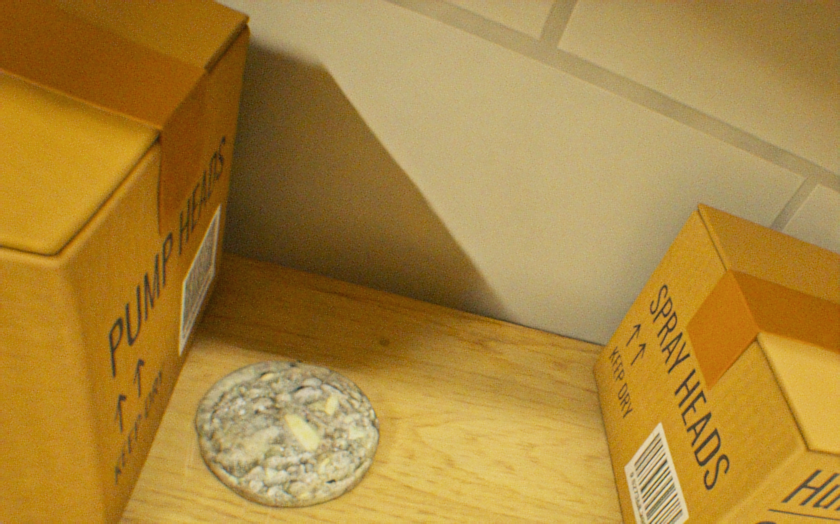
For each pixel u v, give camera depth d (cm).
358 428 32.3
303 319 37.2
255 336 34.8
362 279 42.7
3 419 18.4
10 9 19.8
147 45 21.8
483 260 43.0
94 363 18.3
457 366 40.3
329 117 34.5
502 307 46.2
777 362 28.6
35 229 14.8
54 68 18.8
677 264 38.1
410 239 41.0
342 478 30.4
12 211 14.9
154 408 27.0
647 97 36.5
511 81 34.7
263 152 35.2
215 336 33.5
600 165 39.2
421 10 31.3
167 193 21.2
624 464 38.9
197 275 29.9
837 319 34.7
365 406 33.6
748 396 29.7
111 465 22.3
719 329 32.5
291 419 30.4
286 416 30.5
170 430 28.7
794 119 38.9
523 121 36.5
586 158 38.7
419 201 39.1
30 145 16.5
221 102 26.1
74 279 15.7
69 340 16.8
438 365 39.6
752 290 32.4
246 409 30.0
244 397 30.5
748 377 30.0
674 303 37.4
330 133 35.2
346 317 38.9
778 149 40.2
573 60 34.4
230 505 27.8
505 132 36.8
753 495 28.0
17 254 14.7
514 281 44.7
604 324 49.0
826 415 27.3
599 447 41.0
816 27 34.8
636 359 40.2
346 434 31.6
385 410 35.5
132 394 23.0
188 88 21.1
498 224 41.1
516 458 37.3
